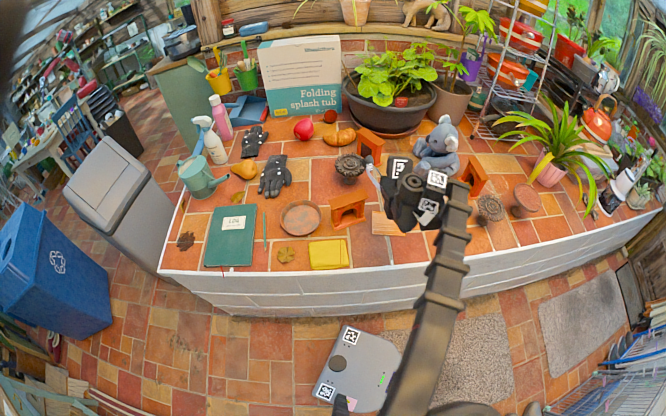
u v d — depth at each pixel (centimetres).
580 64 57.0
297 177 85.2
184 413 80.4
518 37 58.8
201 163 75.4
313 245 67.8
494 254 64.2
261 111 112.5
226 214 74.9
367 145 82.3
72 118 140.4
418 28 91.7
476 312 109.0
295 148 94.5
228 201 80.2
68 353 84.0
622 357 52.0
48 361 67.0
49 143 119.4
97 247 139.1
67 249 88.6
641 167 47.3
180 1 321.6
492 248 65.3
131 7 222.2
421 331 25.4
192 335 107.3
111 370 86.6
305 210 76.2
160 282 124.9
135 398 79.7
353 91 92.6
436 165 78.8
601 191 75.8
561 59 69.8
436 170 39.5
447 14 83.4
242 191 81.3
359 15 84.9
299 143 96.2
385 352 88.5
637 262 92.3
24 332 75.3
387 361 86.2
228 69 102.9
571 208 71.4
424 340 24.7
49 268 66.5
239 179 86.1
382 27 89.8
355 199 65.3
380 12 92.7
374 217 73.7
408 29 89.8
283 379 96.0
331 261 64.8
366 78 80.5
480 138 96.5
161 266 65.8
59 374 58.1
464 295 108.1
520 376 82.9
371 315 113.8
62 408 42.5
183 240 71.2
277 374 97.5
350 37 95.0
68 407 47.8
